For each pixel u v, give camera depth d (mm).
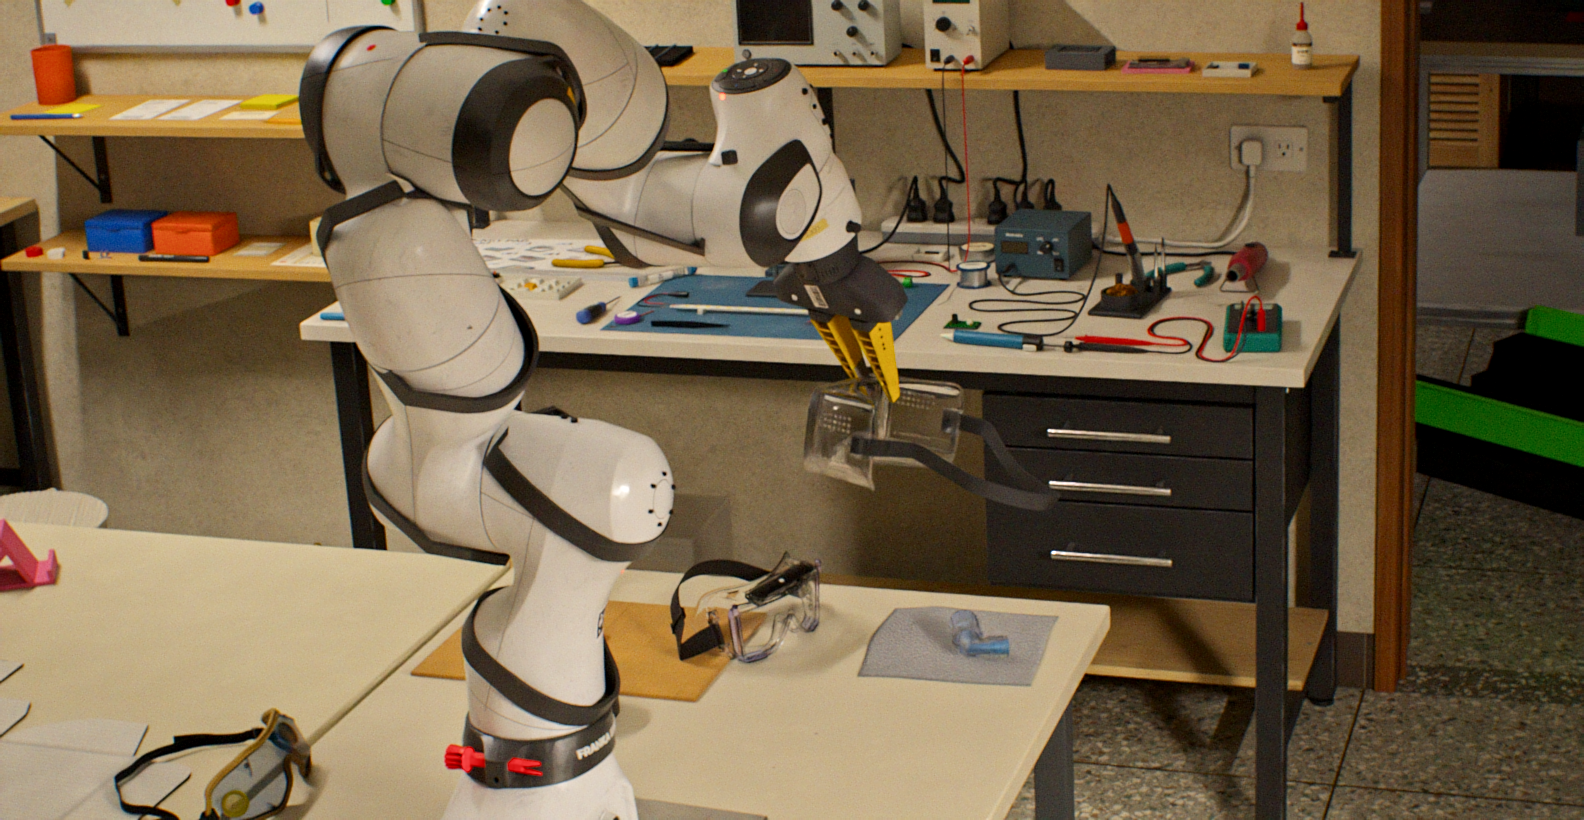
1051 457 3676
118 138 4703
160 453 4885
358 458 4034
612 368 3859
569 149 1846
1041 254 3949
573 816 2078
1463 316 5518
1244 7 4001
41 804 2351
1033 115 4159
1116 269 4001
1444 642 4440
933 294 3916
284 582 2848
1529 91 7549
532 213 4488
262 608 2780
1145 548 3673
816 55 4050
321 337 3952
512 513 2013
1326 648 4194
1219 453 3596
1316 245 4080
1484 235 6006
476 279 1890
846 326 2418
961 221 4195
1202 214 4122
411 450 1986
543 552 2012
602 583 2044
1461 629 4487
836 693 2503
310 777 2387
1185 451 3611
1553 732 4090
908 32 4181
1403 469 4198
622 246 2231
